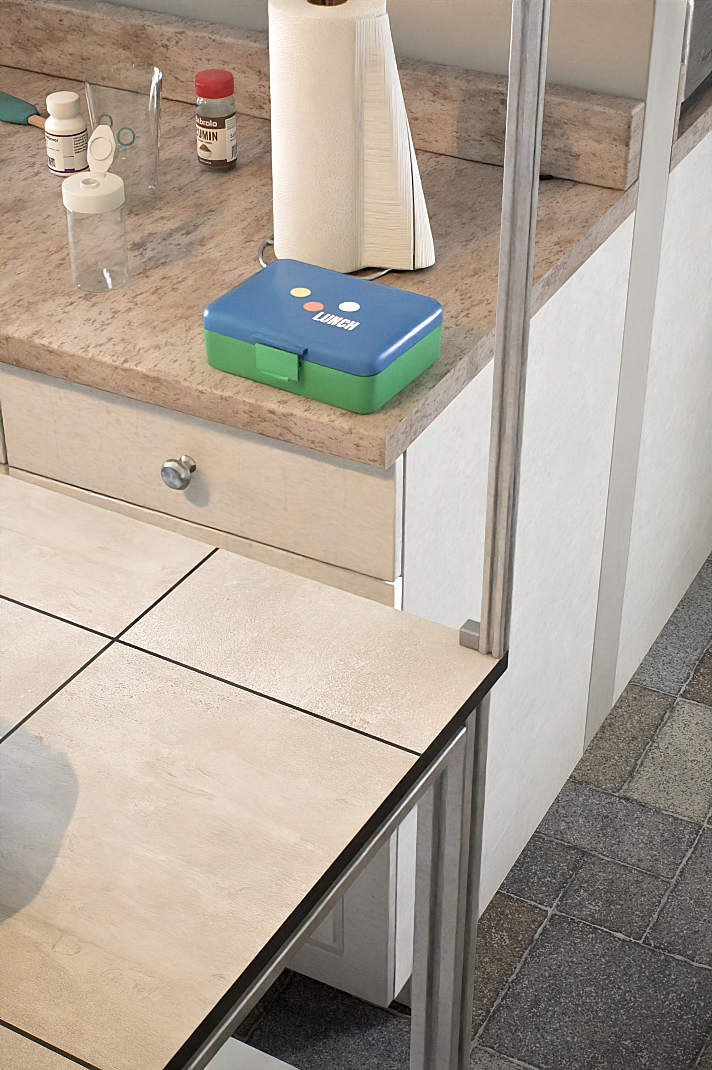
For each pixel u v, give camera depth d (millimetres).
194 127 2311
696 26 2274
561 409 2146
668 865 2504
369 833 1384
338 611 1591
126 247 2018
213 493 1863
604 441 2347
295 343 1711
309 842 1353
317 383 1721
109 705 1484
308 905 1318
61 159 2164
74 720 1468
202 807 1384
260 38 2293
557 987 2322
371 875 2050
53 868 1330
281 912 1294
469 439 1889
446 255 2003
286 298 1779
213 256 2000
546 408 2093
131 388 1806
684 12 2163
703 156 2411
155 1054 1189
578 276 2069
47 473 1966
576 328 2114
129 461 1897
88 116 2341
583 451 2274
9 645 1549
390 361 1706
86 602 1601
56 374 1845
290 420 1729
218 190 2148
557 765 2574
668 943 2385
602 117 2107
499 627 1516
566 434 2190
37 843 1351
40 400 1913
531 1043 2247
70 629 1568
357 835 1363
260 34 2306
